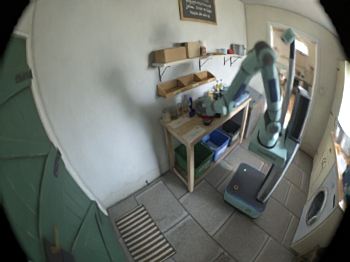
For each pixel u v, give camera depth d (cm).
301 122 50.1
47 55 45.4
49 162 51.7
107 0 57.3
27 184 21.5
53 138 68.9
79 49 64.6
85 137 95.7
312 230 31.5
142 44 96.6
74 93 76.2
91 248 51.3
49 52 45.8
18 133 22.2
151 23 91.4
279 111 50.7
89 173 109.0
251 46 189.9
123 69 96.6
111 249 76.1
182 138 113.0
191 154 119.4
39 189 31.1
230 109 63.9
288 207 97.9
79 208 71.9
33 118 41.9
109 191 133.4
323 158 69.5
